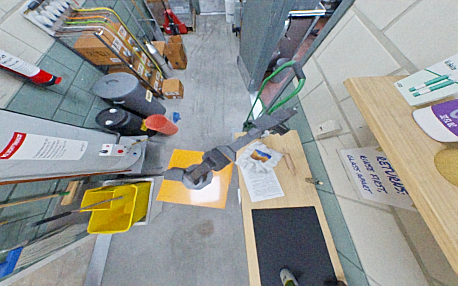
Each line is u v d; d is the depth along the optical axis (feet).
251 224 1.904
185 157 2.338
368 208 1.352
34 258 2.412
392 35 1.059
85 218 3.505
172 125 5.065
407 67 0.991
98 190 3.181
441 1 0.817
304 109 2.300
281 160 2.288
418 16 0.914
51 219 1.859
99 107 4.189
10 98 2.455
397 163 0.653
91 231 3.102
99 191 3.045
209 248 4.031
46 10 2.981
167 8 7.358
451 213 0.542
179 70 7.224
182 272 3.807
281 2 2.899
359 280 1.517
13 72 2.330
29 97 2.696
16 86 2.536
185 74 7.096
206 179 2.156
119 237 4.153
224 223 4.296
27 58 2.711
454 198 0.565
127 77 3.989
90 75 3.982
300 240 1.816
